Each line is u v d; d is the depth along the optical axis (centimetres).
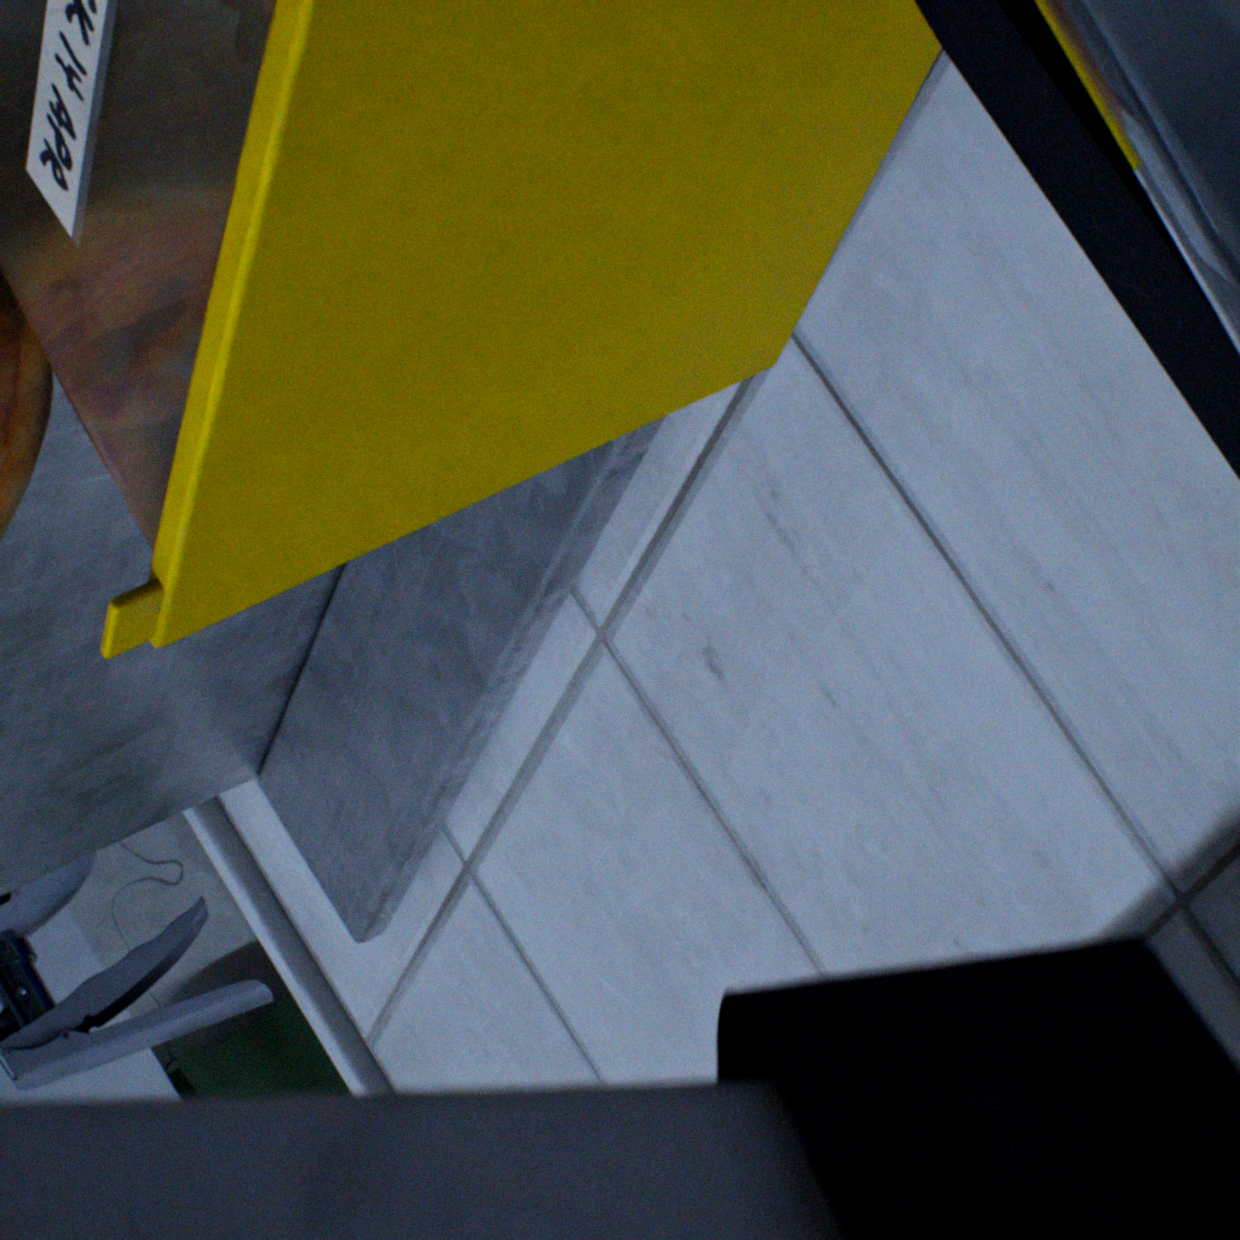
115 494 104.8
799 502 97.3
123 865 275.3
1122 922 91.7
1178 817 87.6
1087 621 87.6
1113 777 89.4
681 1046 118.4
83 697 118.7
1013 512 88.4
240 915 276.1
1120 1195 5.7
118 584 111.4
